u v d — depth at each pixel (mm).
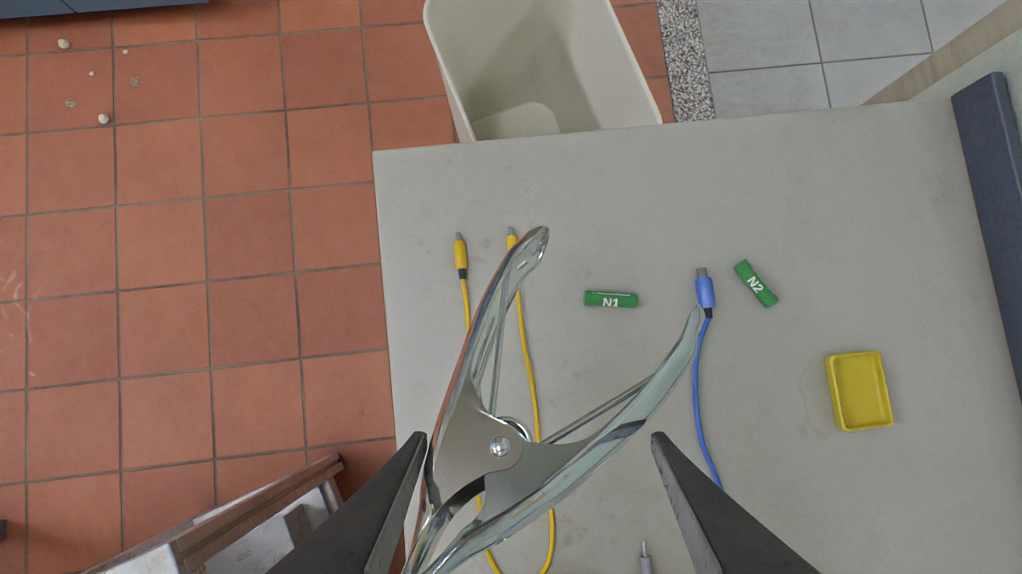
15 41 1382
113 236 1326
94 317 1298
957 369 546
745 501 521
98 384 1278
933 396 542
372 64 1412
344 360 1308
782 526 519
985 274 561
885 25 1486
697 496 159
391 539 152
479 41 1083
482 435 188
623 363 534
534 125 1383
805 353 543
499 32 1081
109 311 1302
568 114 1287
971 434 538
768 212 561
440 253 541
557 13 1071
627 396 199
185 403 1280
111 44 1391
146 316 1303
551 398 527
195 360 1294
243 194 1354
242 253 1333
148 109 1372
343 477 1272
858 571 516
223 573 1002
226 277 1323
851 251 559
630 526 514
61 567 1222
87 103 1368
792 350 542
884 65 1470
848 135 576
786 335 544
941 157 577
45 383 1274
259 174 1361
